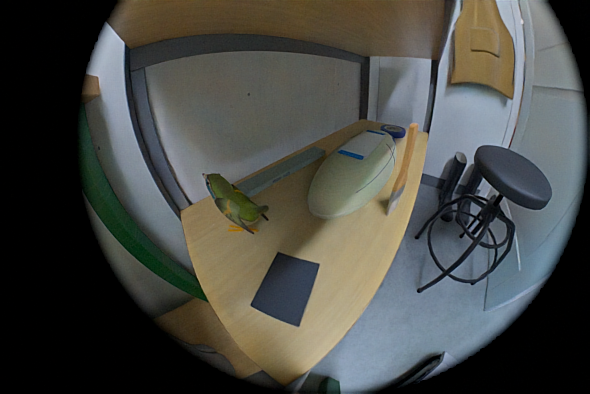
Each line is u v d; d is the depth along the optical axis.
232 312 0.075
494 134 0.603
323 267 0.165
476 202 0.349
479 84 0.591
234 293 0.103
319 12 0.205
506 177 0.190
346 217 0.254
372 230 0.224
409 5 0.147
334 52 0.525
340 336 0.070
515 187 0.158
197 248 0.146
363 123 0.788
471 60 0.548
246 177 0.355
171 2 0.051
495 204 0.277
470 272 0.336
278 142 0.448
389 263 0.163
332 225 0.238
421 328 0.190
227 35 0.222
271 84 0.376
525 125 0.373
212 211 0.233
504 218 0.236
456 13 0.496
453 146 0.823
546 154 0.182
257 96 0.352
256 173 0.375
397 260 0.532
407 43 0.365
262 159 0.412
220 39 0.213
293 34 0.326
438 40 0.268
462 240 0.526
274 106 0.405
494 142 0.613
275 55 0.356
